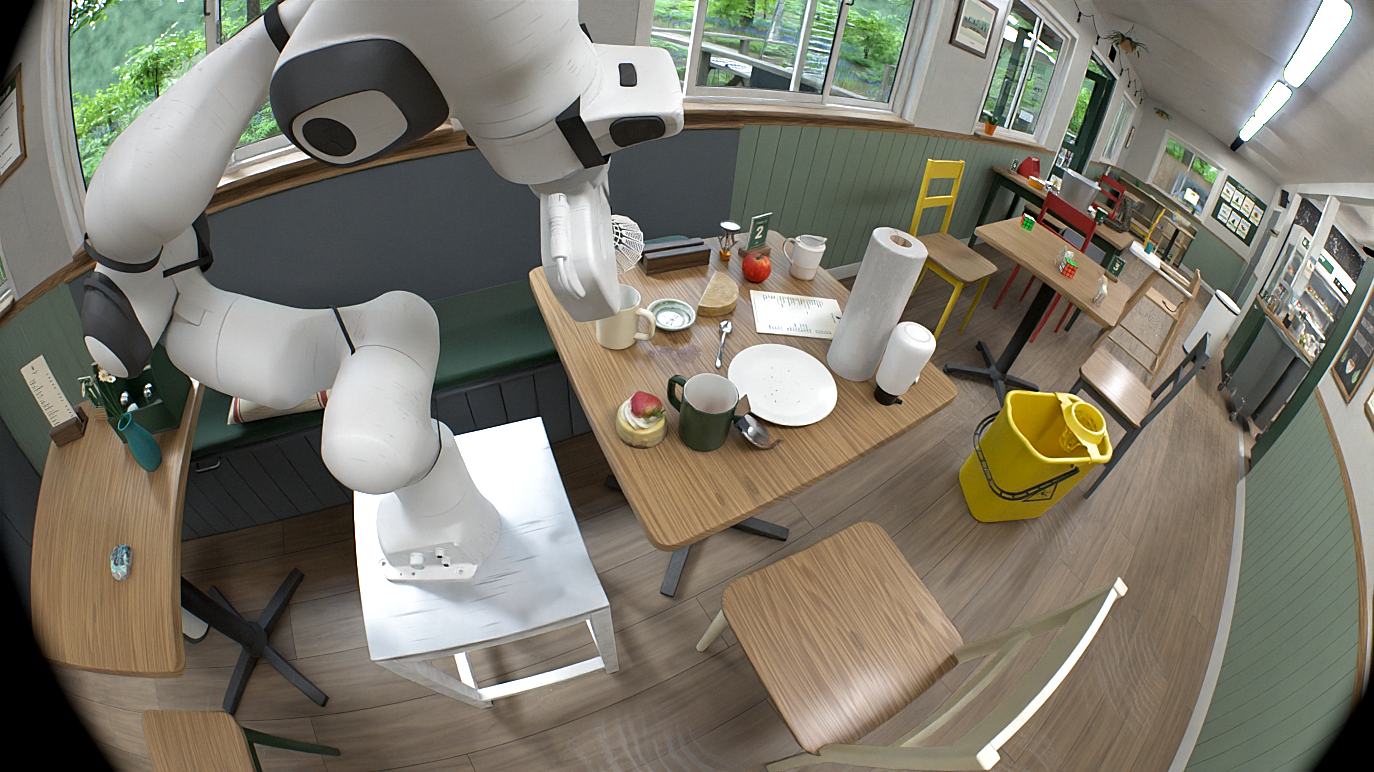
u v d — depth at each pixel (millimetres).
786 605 777
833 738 567
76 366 453
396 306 442
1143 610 1081
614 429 699
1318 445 804
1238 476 1670
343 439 311
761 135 1755
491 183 1259
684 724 875
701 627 1102
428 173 1131
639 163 1502
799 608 774
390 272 1199
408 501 471
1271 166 2805
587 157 251
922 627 746
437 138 1121
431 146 1111
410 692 763
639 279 1027
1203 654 814
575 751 768
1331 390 838
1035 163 2951
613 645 752
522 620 534
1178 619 1000
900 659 692
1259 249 3515
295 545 948
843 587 816
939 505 1514
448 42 153
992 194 2975
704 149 1608
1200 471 1710
